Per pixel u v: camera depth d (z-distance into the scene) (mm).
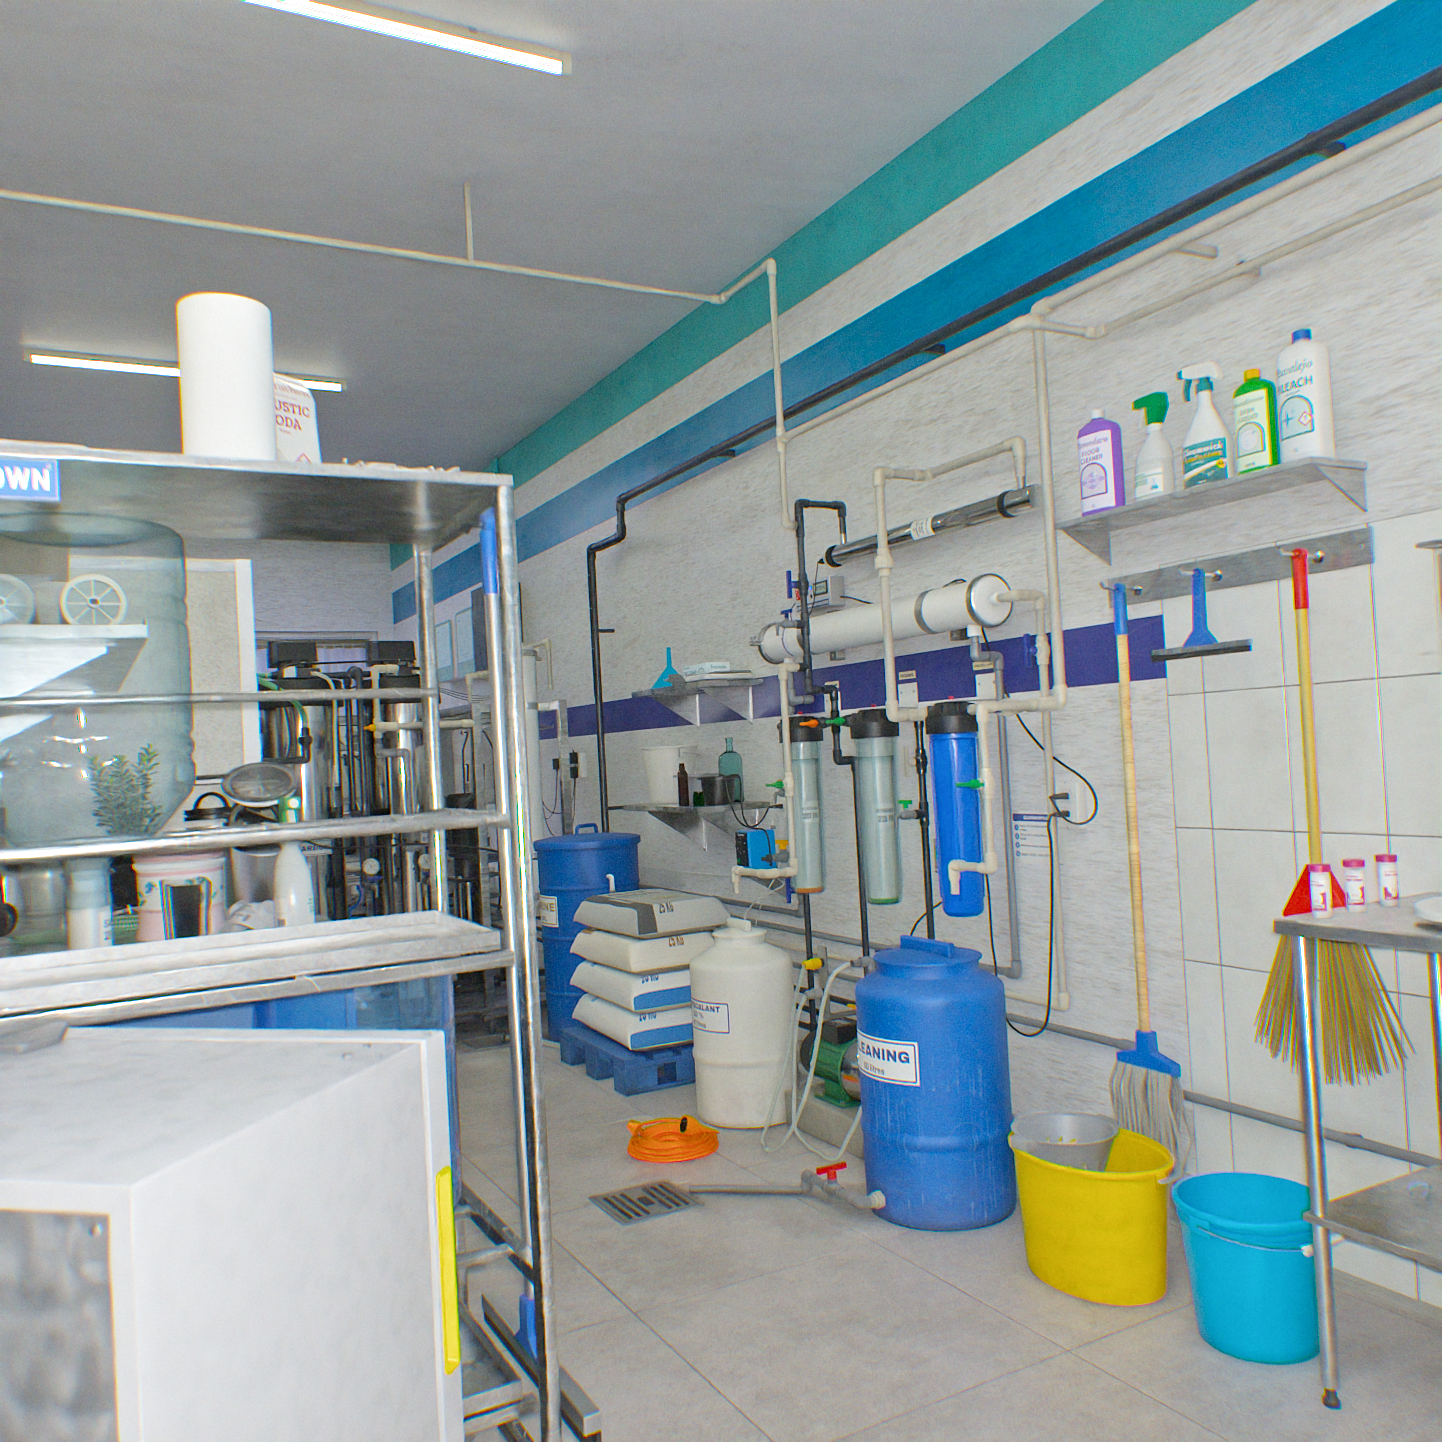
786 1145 3425
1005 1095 2845
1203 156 2605
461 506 1728
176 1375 851
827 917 4011
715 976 3615
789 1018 3668
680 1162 3331
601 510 5534
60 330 4522
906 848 3620
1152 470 2607
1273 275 2467
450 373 5262
